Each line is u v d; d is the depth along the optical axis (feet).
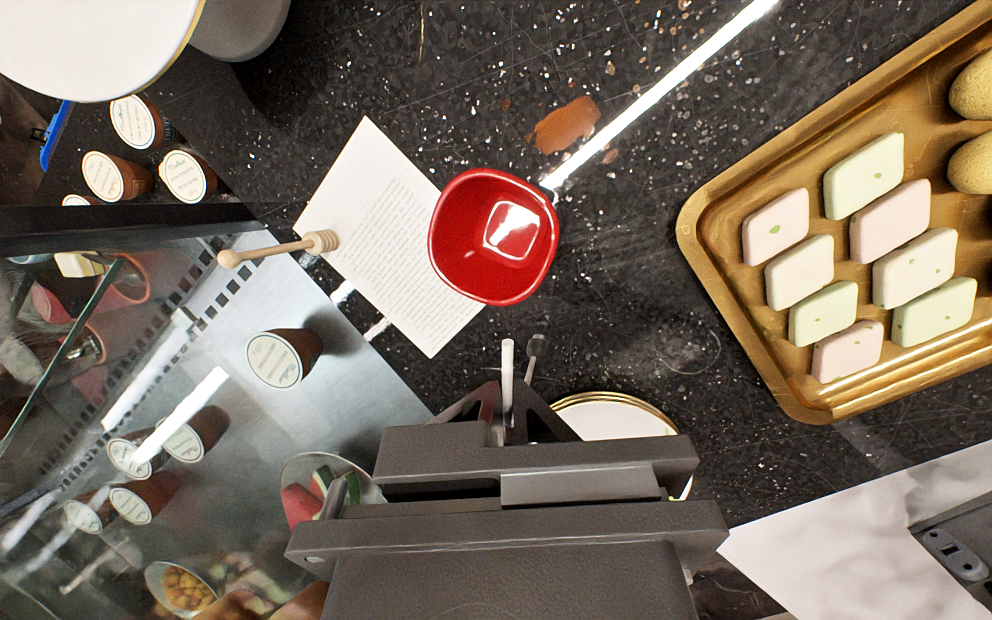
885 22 0.709
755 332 0.902
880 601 1.475
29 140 4.649
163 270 2.007
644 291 0.973
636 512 0.275
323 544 0.283
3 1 0.645
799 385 0.964
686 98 0.811
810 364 0.944
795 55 0.751
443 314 1.109
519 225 0.951
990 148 0.670
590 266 0.978
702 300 0.953
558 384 1.119
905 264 0.785
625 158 0.874
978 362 0.829
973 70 0.657
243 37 0.910
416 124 0.937
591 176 0.902
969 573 1.133
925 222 0.756
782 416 1.020
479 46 0.851
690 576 0.324
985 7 0.637
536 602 0.251
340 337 1.472
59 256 2.176
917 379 0.866
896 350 0.894
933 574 1.388
